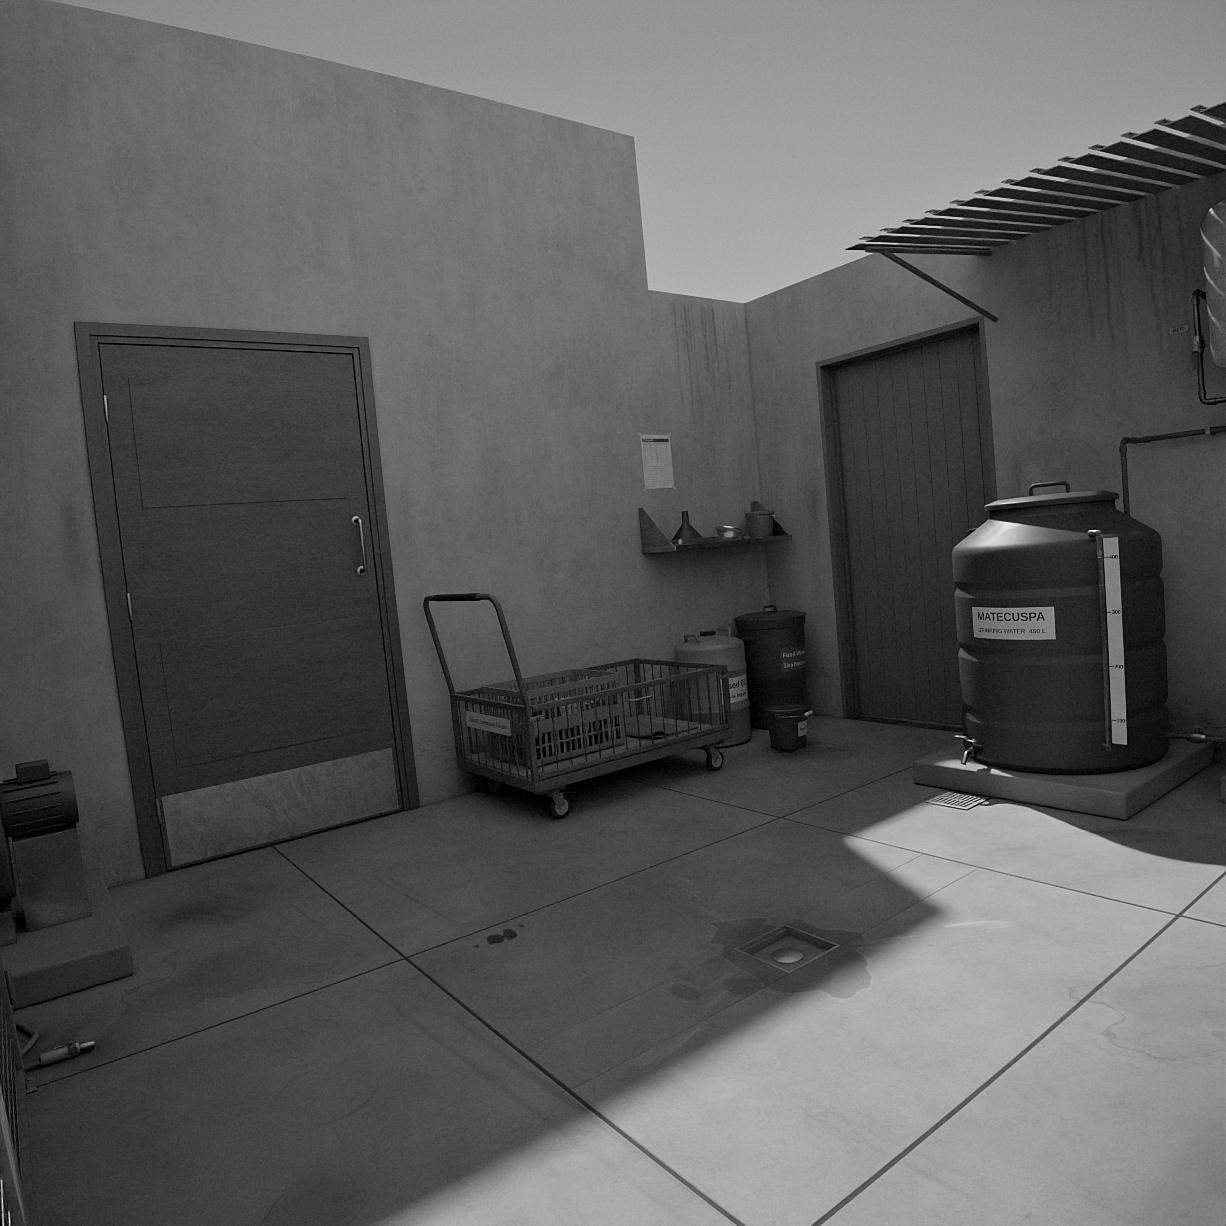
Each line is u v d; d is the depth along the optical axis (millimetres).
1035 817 3009
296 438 3575
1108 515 3145
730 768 4090
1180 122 2394
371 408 3759
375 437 3771
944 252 3646
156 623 3259
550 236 4324
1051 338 3722
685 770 4132
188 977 2359
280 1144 1608
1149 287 3372
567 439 4392
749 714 4621
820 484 4864
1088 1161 1361
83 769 3105
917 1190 1349
